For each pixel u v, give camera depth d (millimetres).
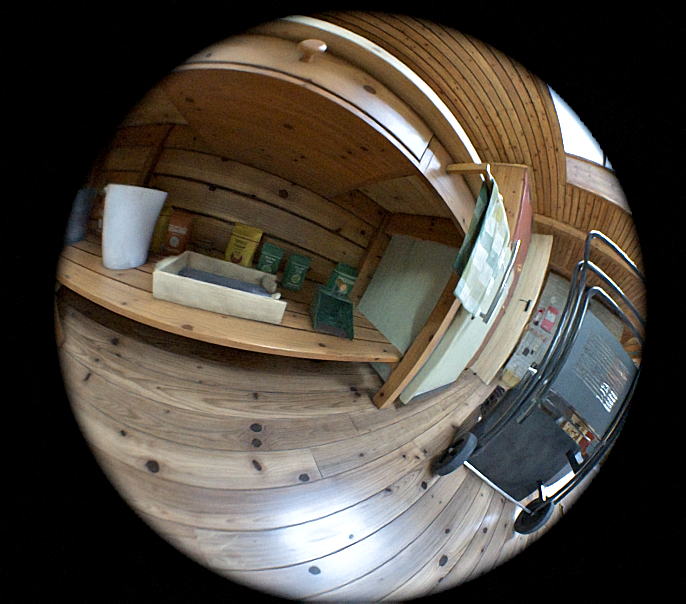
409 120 156
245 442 254
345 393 586
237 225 479
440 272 602
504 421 256
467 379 1283
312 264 831
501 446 298
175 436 147
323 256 854
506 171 665
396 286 781
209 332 242
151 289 202
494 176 772
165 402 188
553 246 1034
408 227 677
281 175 502
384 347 580
